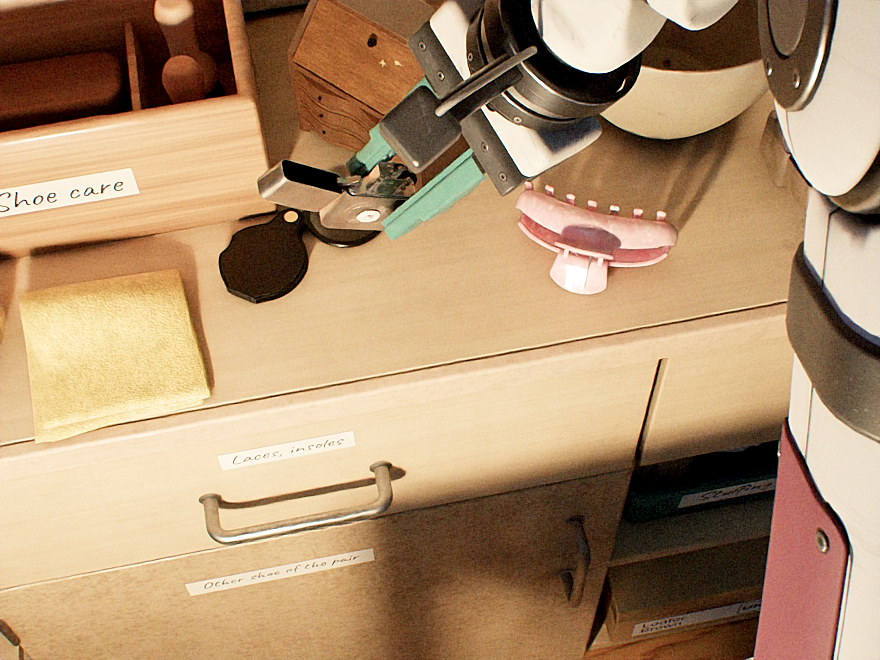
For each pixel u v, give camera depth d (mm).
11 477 798
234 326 826
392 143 480
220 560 980
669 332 815
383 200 654
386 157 637
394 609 1147
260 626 1117
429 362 808
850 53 170
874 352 193
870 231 190
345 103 844
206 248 859
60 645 1063
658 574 1345
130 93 924
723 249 848
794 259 226
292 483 892
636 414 906
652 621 1382
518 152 542
